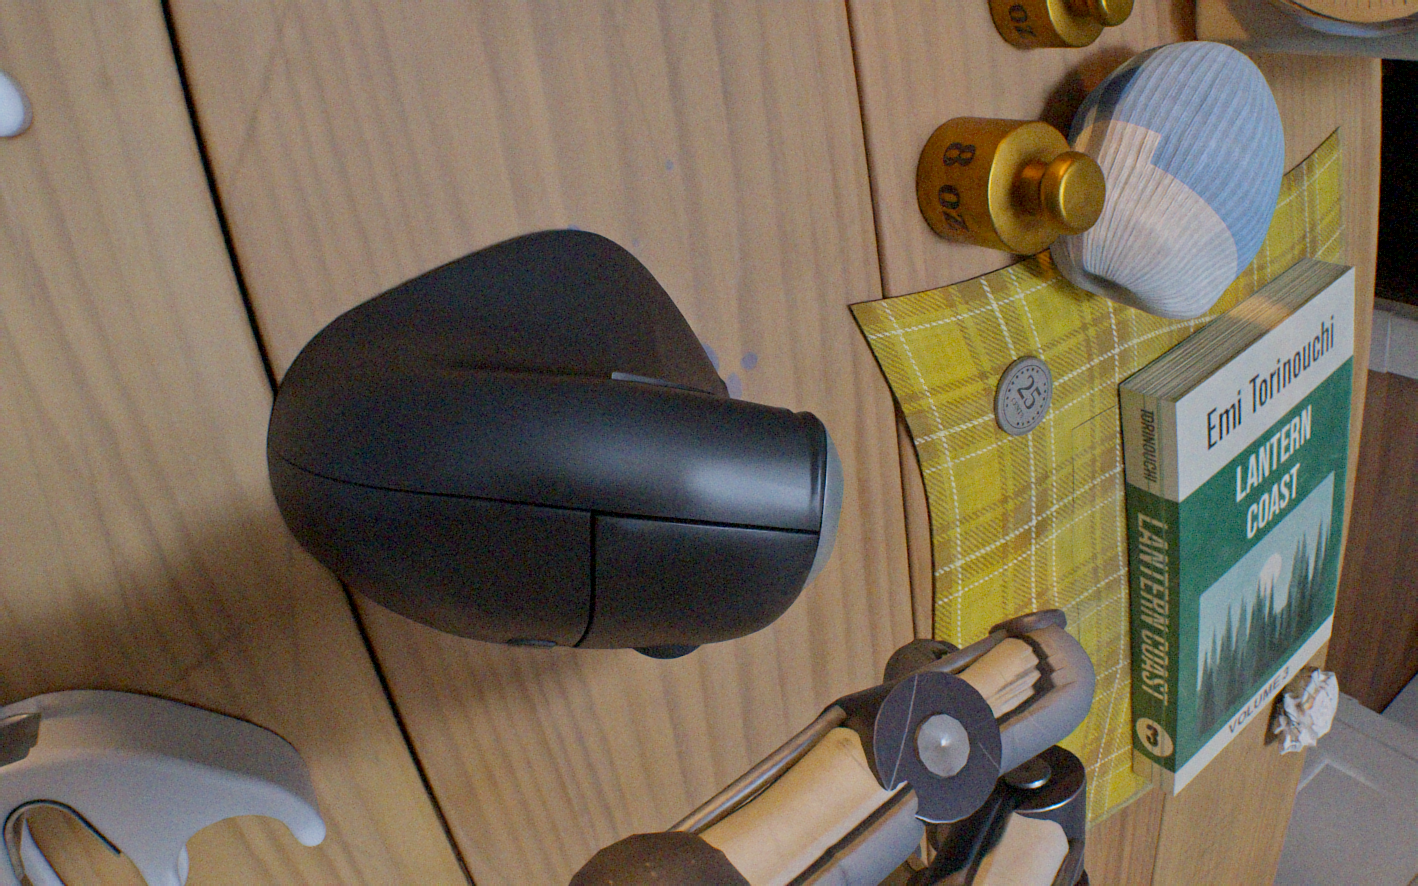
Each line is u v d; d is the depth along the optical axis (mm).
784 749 87
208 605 189
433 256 194
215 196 265
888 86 237
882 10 230
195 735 180
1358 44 235
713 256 225
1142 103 235
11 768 152
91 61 152
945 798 83
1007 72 255
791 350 243
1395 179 1459
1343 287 333
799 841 79
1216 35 275
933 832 133
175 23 158
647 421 172
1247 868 522
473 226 196
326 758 211
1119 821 406
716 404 178
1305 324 324
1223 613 347
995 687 93
